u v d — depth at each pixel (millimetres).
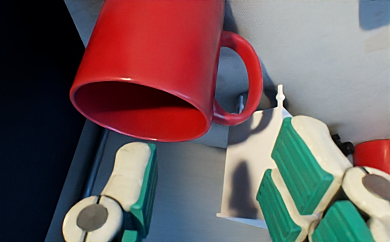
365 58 216
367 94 261
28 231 328
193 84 126
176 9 134
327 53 217
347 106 287
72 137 412
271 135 243
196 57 132
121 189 75
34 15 269
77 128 425
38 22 277
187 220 438
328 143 75
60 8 315
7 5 230
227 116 165
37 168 324
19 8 245
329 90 265
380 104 274
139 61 117
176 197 452
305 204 73
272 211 95
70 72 368
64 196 438
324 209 74
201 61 134
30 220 328
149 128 188
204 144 478
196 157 483
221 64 252
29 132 294
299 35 203
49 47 306
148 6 131
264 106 315
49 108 328
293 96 285
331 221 61
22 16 251
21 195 299
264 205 103
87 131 486
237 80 273
